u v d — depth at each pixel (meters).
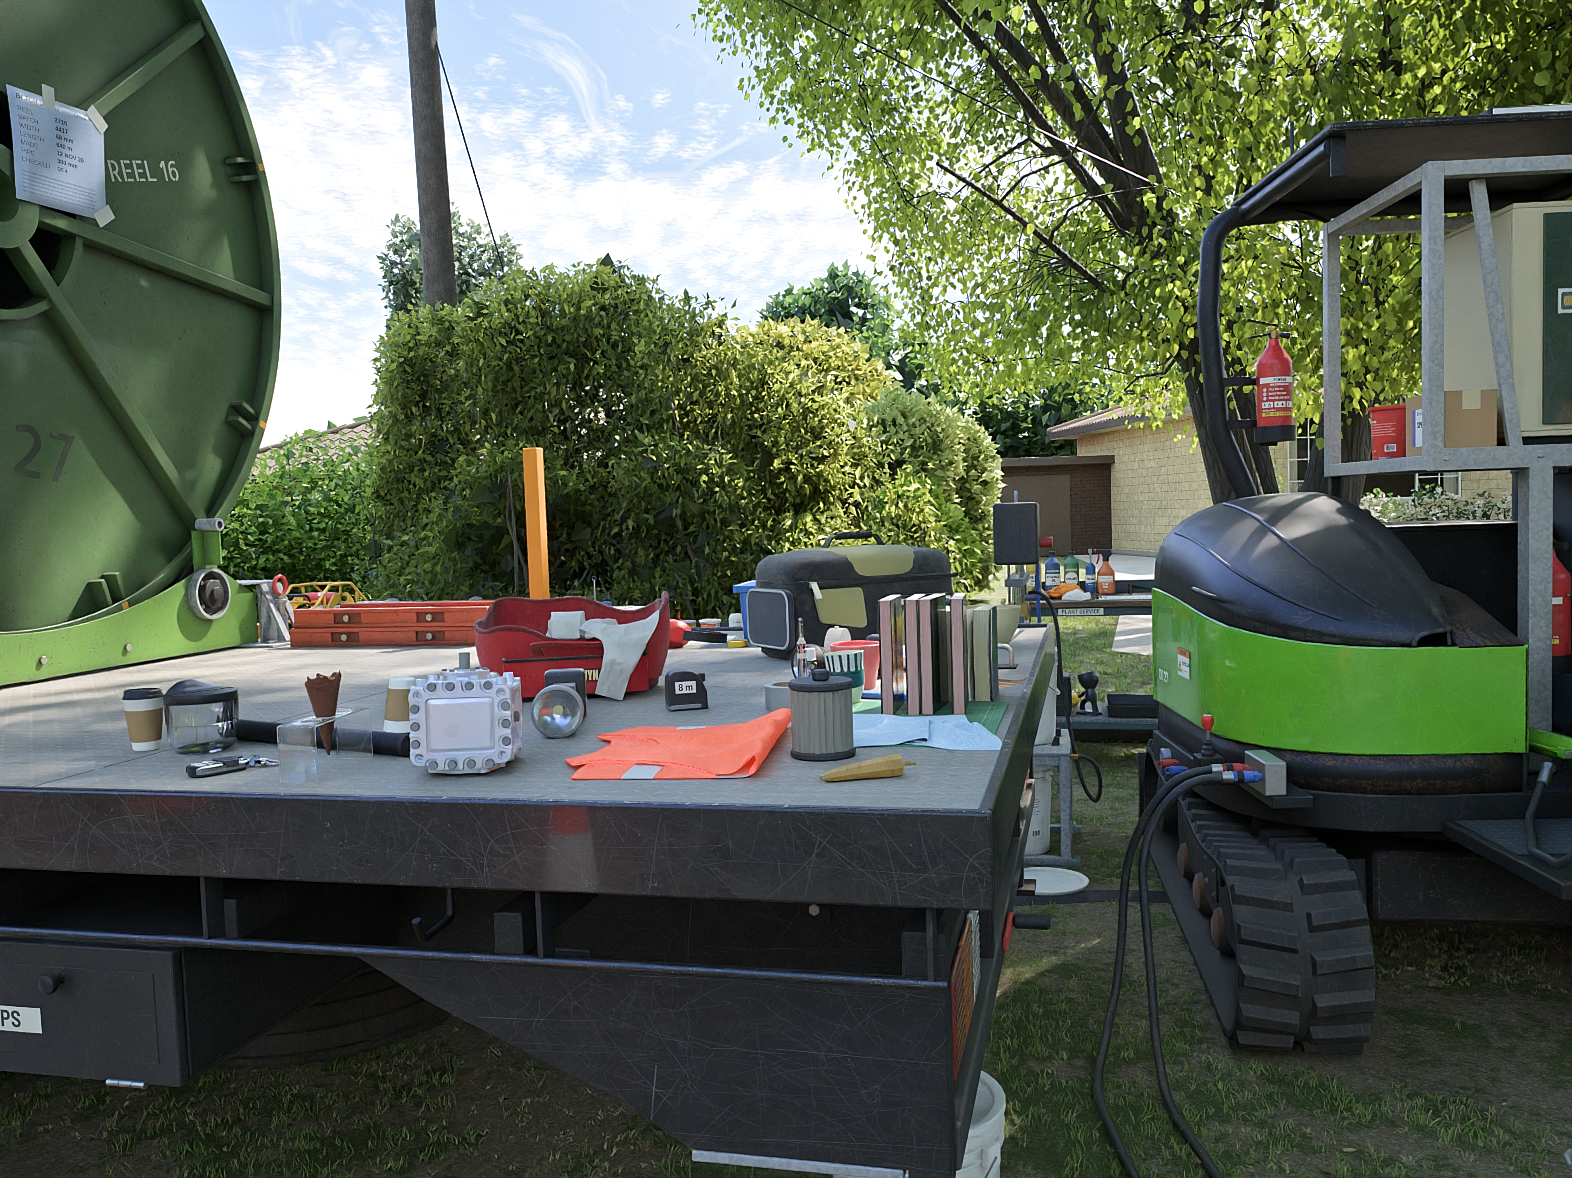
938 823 1.515
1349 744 3.156
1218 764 3.215
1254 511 3.744
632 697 2.648
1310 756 3.211
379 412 9.180
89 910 2.114
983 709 2.313
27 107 3.328
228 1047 2.013
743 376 8.442
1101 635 12.597
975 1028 1.978
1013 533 4.799
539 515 4.143
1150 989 3.014
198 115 4.064
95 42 3.647
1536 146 3.497
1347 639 3.140
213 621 3.939
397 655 3.677
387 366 9.232
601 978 1.715
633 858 1.616
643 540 8.578
